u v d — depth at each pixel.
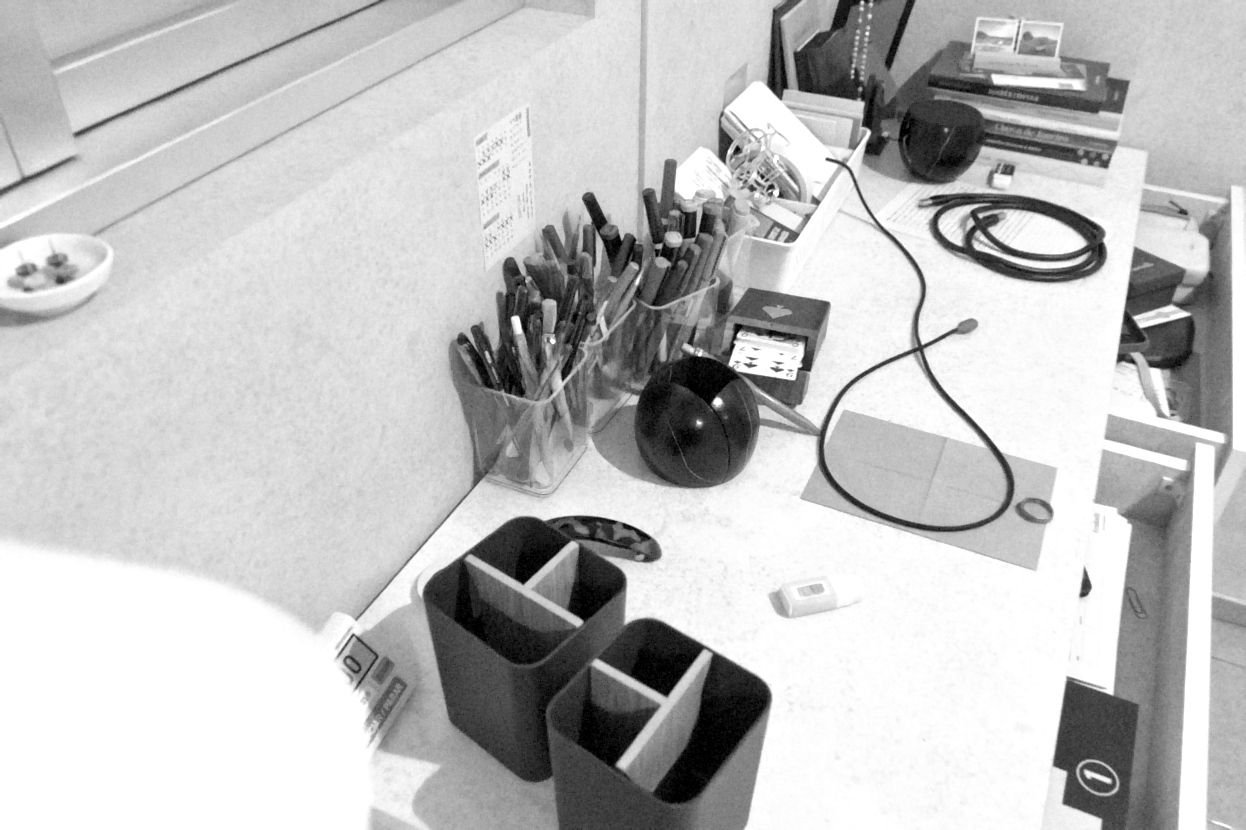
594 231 0.821
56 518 0.452
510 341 0.720
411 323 0.672
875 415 0.877
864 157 1.304
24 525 0.437
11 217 0.462
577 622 0.547
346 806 0.206
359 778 0.213
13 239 0.464
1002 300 1.029
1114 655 0.774
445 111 0.642
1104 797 0.624
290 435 0.588
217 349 0.515
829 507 0.785
